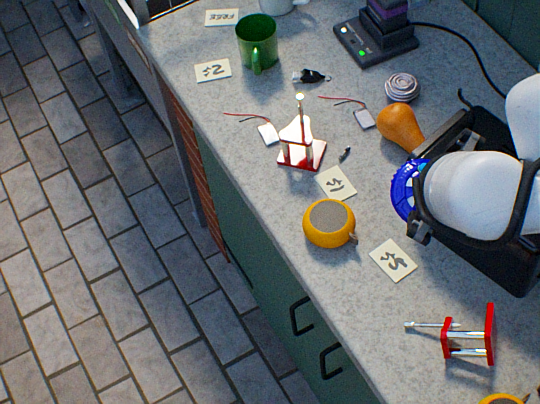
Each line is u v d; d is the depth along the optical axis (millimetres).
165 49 1544
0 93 2639
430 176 753
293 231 1289
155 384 2015
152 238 2258
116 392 2010
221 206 1843
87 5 2276
